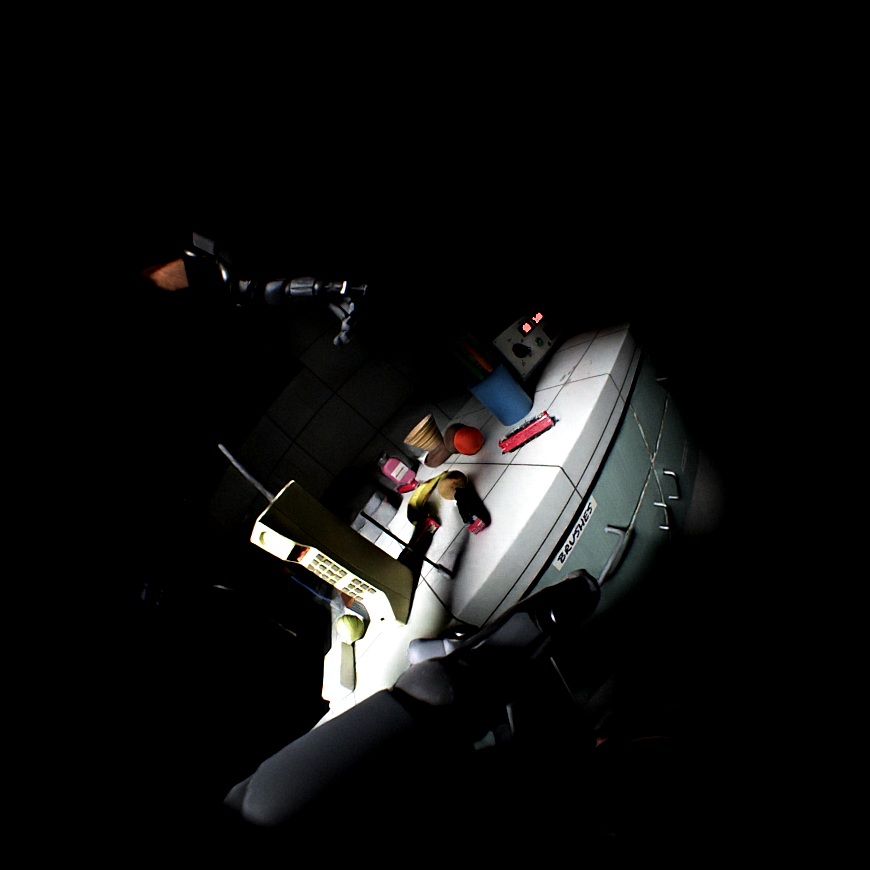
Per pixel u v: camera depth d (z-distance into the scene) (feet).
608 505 1.095
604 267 3.531
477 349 1.652
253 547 2.033
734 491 1.756
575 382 1.189
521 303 1.588
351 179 1.392
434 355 2.620
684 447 1.773
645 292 1.306
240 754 0.844
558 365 1.541
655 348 1.363
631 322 1.117
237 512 1.921
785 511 0.986
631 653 1.919
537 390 1.515
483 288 1.437
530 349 1.559
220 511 1.817
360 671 0.891
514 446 1.176
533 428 1.091
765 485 1.327
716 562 1.640
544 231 3.086
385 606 0.922
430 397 2.677
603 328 1.382
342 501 2.385
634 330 1.130
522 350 1.568
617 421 1.031
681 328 3.359
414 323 2.455
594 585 0.187
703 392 2.790
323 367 2.138
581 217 2.561
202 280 0.294
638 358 1.143
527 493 0.925
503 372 1.268
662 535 1.607
